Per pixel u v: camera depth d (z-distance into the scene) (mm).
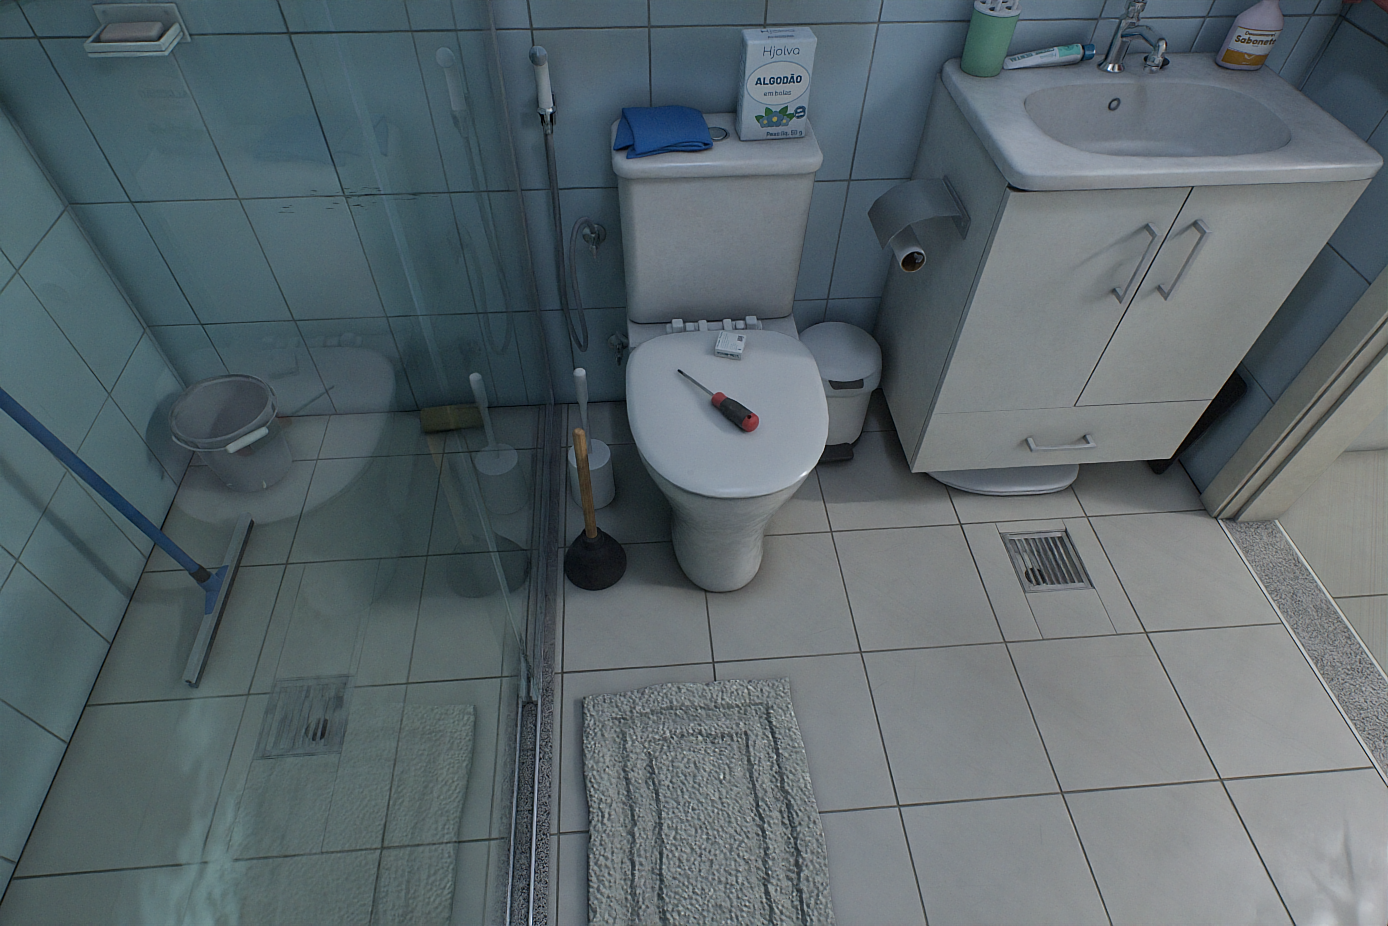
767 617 1659
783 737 1477
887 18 1406
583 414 1657
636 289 1578
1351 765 1473
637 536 1788
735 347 1512
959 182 1412
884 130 1564
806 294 1854
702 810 1395
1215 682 1577
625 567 1722
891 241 1502
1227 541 1802
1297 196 1276
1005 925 1295
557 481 1882
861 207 1690
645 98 1478
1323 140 1274
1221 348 1524
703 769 1442
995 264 1330
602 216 1656
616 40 1397
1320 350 1529
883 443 1983
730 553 1599
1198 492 1895
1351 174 1236
